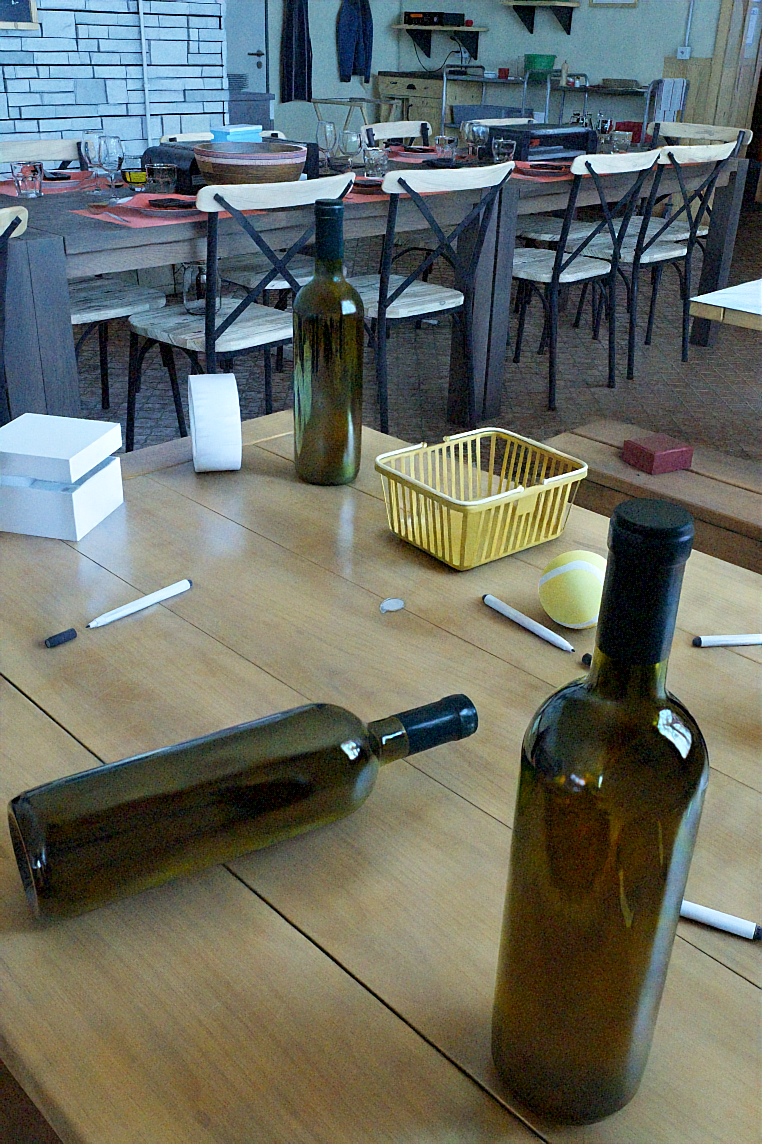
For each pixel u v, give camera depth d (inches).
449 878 24.49
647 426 142.81
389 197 117.59
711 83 283.01
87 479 42.99
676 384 160.65
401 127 170.17
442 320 192.11
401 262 239.27
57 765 27.78
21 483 42.50
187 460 47.53
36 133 174.15
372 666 32.56
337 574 38.01
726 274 176.73
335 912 23.44
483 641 34.10
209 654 32.90
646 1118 19.19
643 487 77.06
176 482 45.18
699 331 180.69
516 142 149.98
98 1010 20.93
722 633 35.02
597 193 145.09
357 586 37.22
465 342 132.22
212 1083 19.56
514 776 27.94
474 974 22.01
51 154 127.78
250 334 109.85
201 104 194.48
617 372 165.51
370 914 23.42
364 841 25.52
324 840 25.51
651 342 182.56
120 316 119.12
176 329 110.82
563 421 143.64
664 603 14.92
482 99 333.42
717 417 147.14
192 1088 19.46
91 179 123.59
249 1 308.70
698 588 37.86
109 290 126.01
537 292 144.07
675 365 170.11
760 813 26.89
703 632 35.05
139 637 33.69
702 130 184.61
